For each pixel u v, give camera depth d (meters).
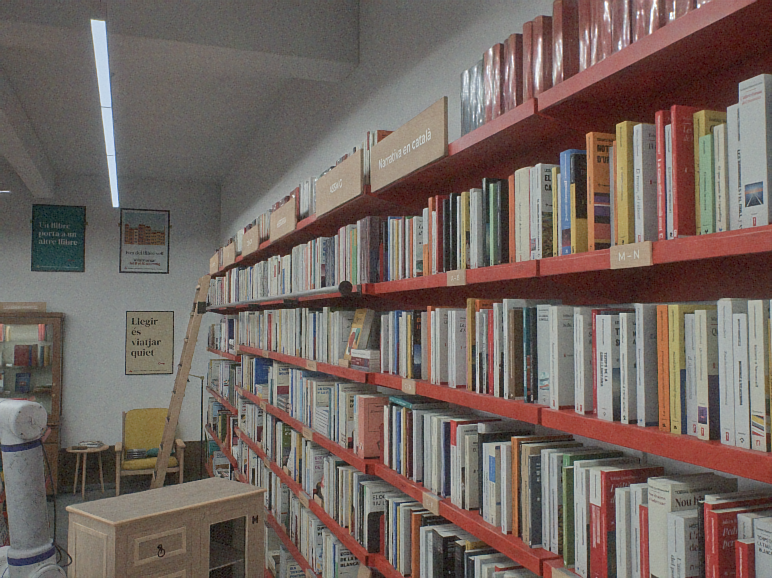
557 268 1.407
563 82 1.397
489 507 1.707
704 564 1.098
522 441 1.610
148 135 6.406
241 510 3.468
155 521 3.125
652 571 1.170
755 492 1.120
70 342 8.032
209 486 3.617
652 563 1.170
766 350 0.981
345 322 2.848
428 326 2.046
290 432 3.804
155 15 3.180
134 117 5.836
